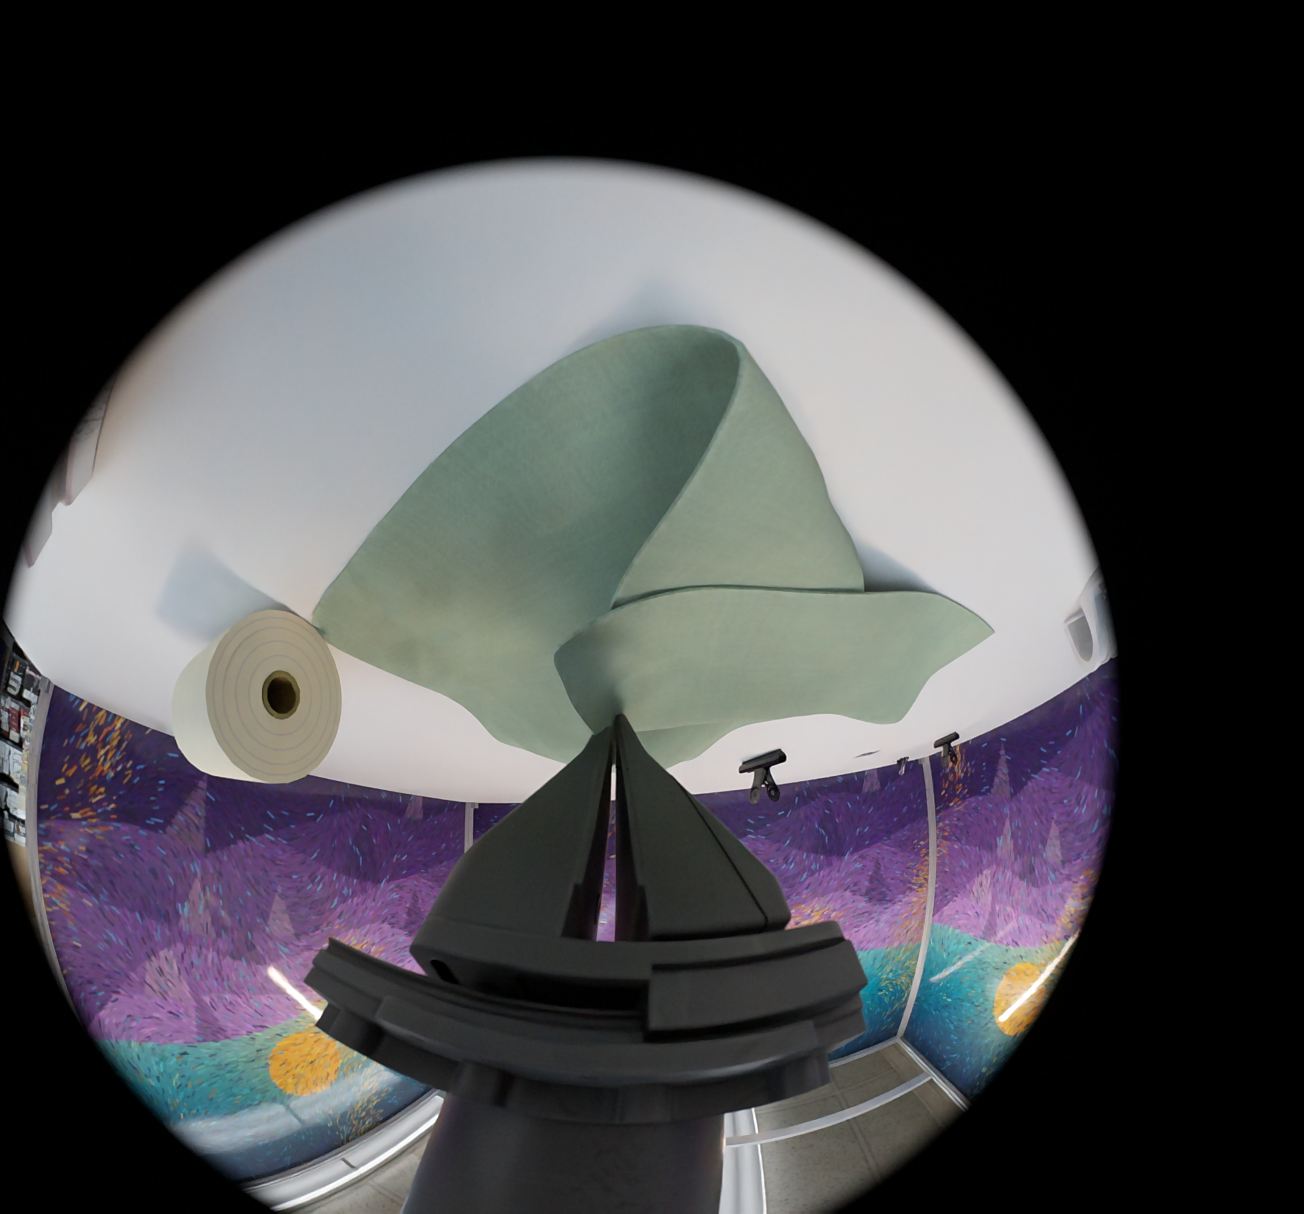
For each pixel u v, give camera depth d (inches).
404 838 29.36
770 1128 19.10
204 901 9.75
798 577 2.02
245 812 14.63
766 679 3.37
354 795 24.48
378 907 24.11
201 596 2.31
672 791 2.42
